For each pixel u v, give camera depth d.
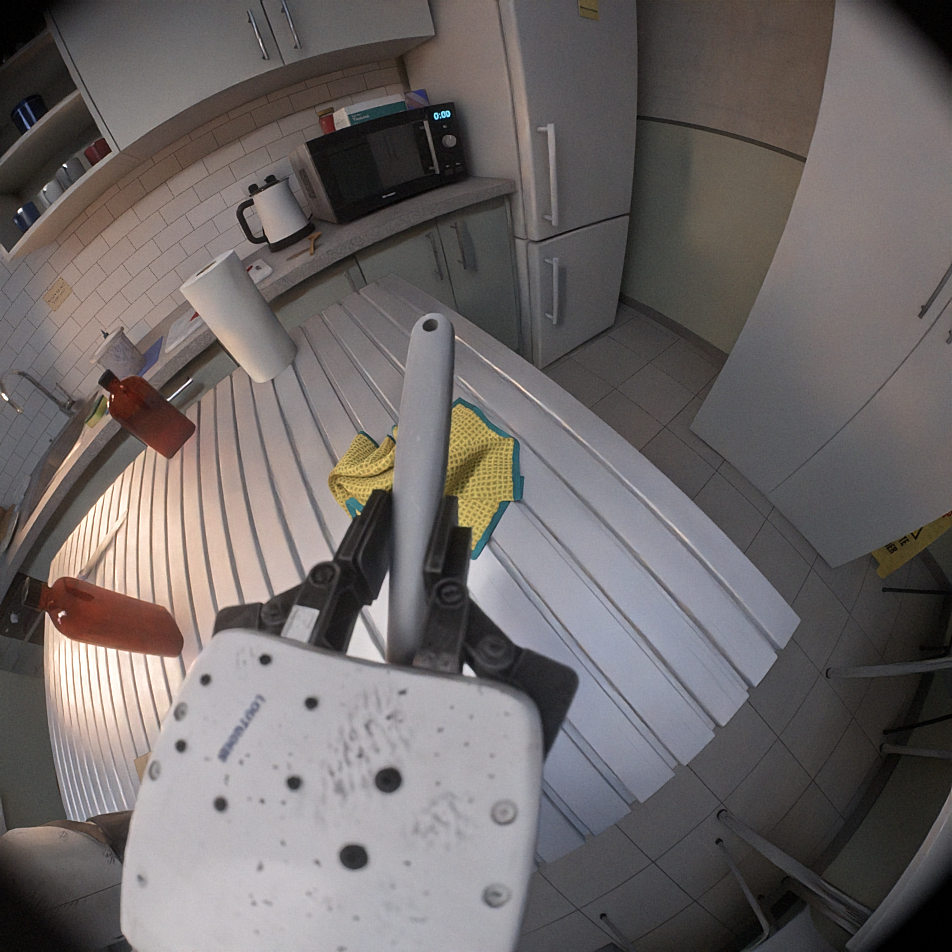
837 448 0.641
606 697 0.219
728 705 0.187
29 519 0.459
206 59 0.240
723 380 0.952
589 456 0.339
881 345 0.388
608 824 0.157
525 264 1.081
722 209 0.891
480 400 0.412
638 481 0.313
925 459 0.356
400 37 0.432
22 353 0.450
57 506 0.495
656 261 1.377
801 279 0.510
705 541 0.268
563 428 0.371
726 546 0.260
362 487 0.307
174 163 0.514
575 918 0.395
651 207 1.170
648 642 0.236
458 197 0.751
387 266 0.837
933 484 0.343
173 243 0.705
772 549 0.924
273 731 0.050
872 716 0.444
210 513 0.390
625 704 0.221
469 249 0.945
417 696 0.063
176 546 0.371
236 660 0.064
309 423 0.439
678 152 0.848
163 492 0.438
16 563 0.406
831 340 0.520
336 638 0.101
